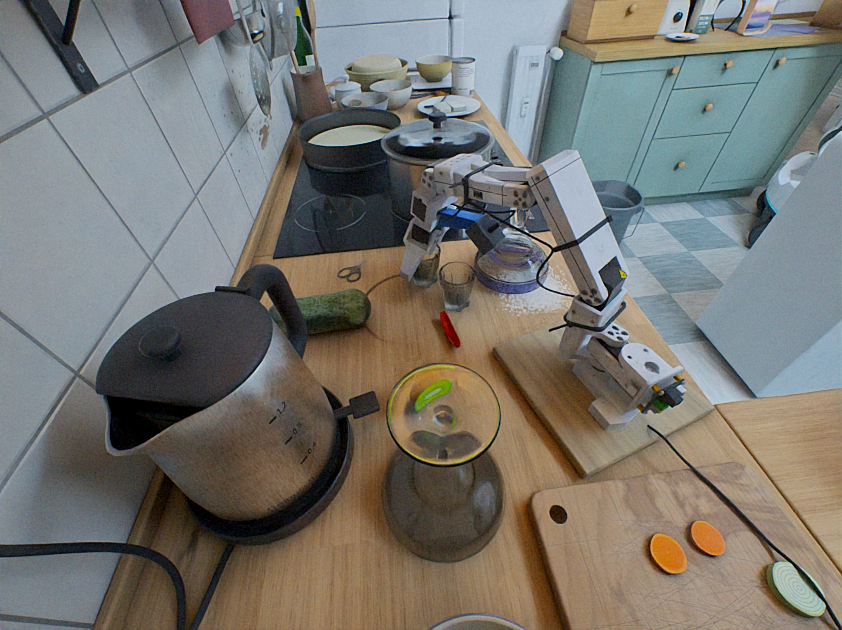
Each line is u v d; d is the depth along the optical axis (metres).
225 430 0.242
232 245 0.600
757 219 2.225
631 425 0.385
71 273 0.301
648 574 0.293
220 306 0.277
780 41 1.707
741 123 1.993
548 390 0.419
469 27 1.904
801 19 1.976
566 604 0.283
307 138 0.960
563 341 0.411
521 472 0.371
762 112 1.968
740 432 0.389
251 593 0.311
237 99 0.688
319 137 0.982
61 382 0.282
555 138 2.160
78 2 0.295
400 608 0.299
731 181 2.254
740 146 2.097
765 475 0.358
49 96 0.298
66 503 0.276
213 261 0.533
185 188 0.481
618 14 1.708
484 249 0.467
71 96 0.320
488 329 0.507
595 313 0.352
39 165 0.283
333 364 0.477
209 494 0.279
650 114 1.911
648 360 0.354
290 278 0.606
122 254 0.359
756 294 1.319
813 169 1.105
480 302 0.546
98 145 0.344
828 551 0.313
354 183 0.827
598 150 2.021
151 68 0.437
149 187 0.410
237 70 0.703
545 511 0.329
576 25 1.839
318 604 0.304
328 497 0.348
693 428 0.395
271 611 0.302
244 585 0.315
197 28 0.416
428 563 0.320
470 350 0.483
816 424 0.392
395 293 0.568
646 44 1.727
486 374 0.455
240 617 0.300
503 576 0.311
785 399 0.413
